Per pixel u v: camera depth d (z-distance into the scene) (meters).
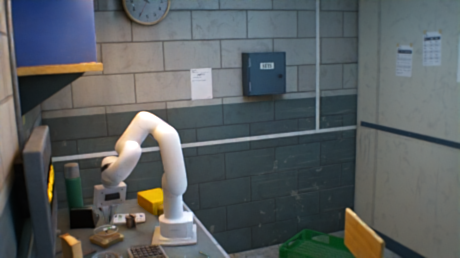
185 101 2.843
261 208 3.179
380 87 3.040
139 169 2.814
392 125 2.959
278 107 3.086
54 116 2.576
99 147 2.701
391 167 3.008
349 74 3.247
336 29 3.143
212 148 2.965
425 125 2.666
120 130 2.729
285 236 3.296
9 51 1.225
